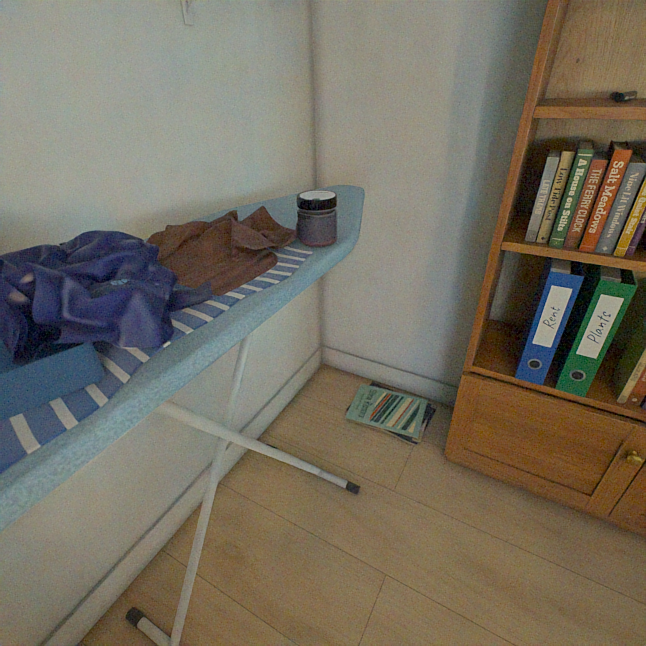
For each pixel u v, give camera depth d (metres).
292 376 1.578
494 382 1.052
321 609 0.973
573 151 0.787
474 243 1.207
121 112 0.708
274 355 1.413
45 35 0.581
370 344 1.617
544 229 0.857
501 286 1.210
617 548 1.081
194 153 0.874
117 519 0.948
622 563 1.048
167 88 0.776
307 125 1.231
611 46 0.839
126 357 0.412
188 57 0.800
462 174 1.127
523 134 0.760
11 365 0.328
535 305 1.008
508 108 0.998
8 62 0.551
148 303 0.400
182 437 1.082
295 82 1.125
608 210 0.774
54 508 0.791
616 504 1.048
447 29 0.979
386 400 1.562
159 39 0.737
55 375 0.348
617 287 0.811
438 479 1.276
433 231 1.251
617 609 0.959
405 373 1.586
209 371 1.113
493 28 0.935
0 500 0.278
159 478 1.042
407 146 1.163
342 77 1.157
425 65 1.040
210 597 1.001
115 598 0.994
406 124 1.134
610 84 0.869
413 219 1.264
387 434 1.440
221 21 0.849
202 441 1.167
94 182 0.698
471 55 0.981
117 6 0.658
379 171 1.241
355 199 0.918
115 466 0.902
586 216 0.807
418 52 1.033
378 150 1.210
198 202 0.920
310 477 1.293
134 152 0.750
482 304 0.973
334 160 1.297
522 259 1.141
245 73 0.948
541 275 1.097
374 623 0.946
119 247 0.462
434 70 1.036
